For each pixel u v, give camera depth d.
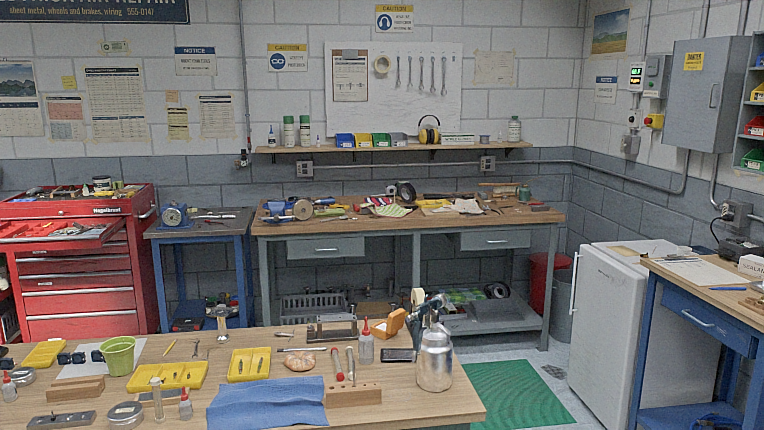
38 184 3.291
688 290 1.919
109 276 3.006
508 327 3.258
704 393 2.471
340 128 3.447
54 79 3.157
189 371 1.486
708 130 2.369
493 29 3.464
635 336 2.335
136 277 3.027
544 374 3.072
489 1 3.416
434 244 3.780
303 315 3.160
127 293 3.044
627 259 2.477
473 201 3.260
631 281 2.293
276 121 3.408
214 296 3.635
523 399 2.826
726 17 2.371
